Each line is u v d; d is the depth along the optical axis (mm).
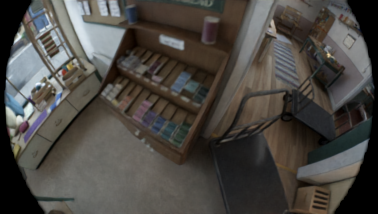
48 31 792
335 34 2127
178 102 700
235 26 463
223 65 558
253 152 1120
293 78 2388
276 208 756
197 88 659
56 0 803
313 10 2985
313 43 2538
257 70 2389
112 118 1542
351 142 644
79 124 1415
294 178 1148
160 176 1187
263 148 1145
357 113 1932
